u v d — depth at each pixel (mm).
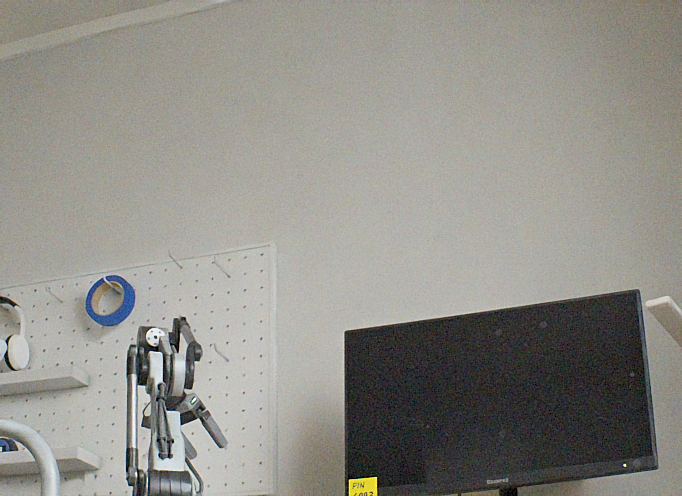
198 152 2745
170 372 1673
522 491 2189
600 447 1915
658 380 2187
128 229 2723
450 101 2580
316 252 2538
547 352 2022
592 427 1935
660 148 2374
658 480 2112
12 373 2547
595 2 2562
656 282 2266
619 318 2005
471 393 2034
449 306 2390
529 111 2507
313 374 2427
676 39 2460
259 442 2376
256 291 2517
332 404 2387
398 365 2103
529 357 2029
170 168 2753
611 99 2455
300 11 2815
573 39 2543
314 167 2625
